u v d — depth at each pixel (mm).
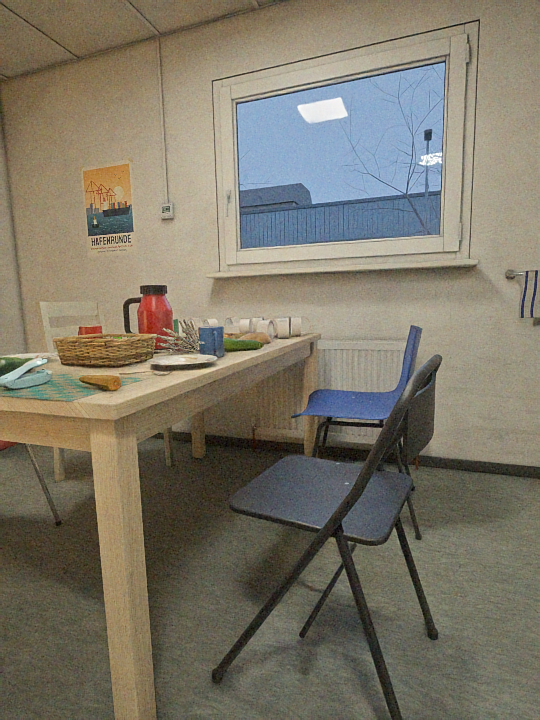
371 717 918
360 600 827
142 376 990
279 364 1683
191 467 2349
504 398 2108
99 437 762
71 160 2803
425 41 2012
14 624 1213
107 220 2771
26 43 2505
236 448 2638
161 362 1151
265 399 2455
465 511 1793
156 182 2608
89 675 1040
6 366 954
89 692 994
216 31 2345
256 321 2129
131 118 2605
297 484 1059
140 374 1020
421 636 1135
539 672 1018
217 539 1625
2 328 3003
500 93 1933
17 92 2877
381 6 2049
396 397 1869
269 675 1028
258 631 1166
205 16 2308
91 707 956
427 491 1987
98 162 2733
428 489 2008
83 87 2692
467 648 1093
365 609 828
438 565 1435
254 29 2272
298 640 1132
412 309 2198
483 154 1991
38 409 778
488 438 2161
